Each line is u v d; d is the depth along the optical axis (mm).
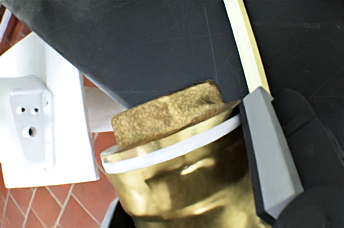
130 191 59
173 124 59
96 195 1246
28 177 500
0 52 1857
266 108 52
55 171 471
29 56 548
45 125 482
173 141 54
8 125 419
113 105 702
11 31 1804
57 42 280
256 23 181
